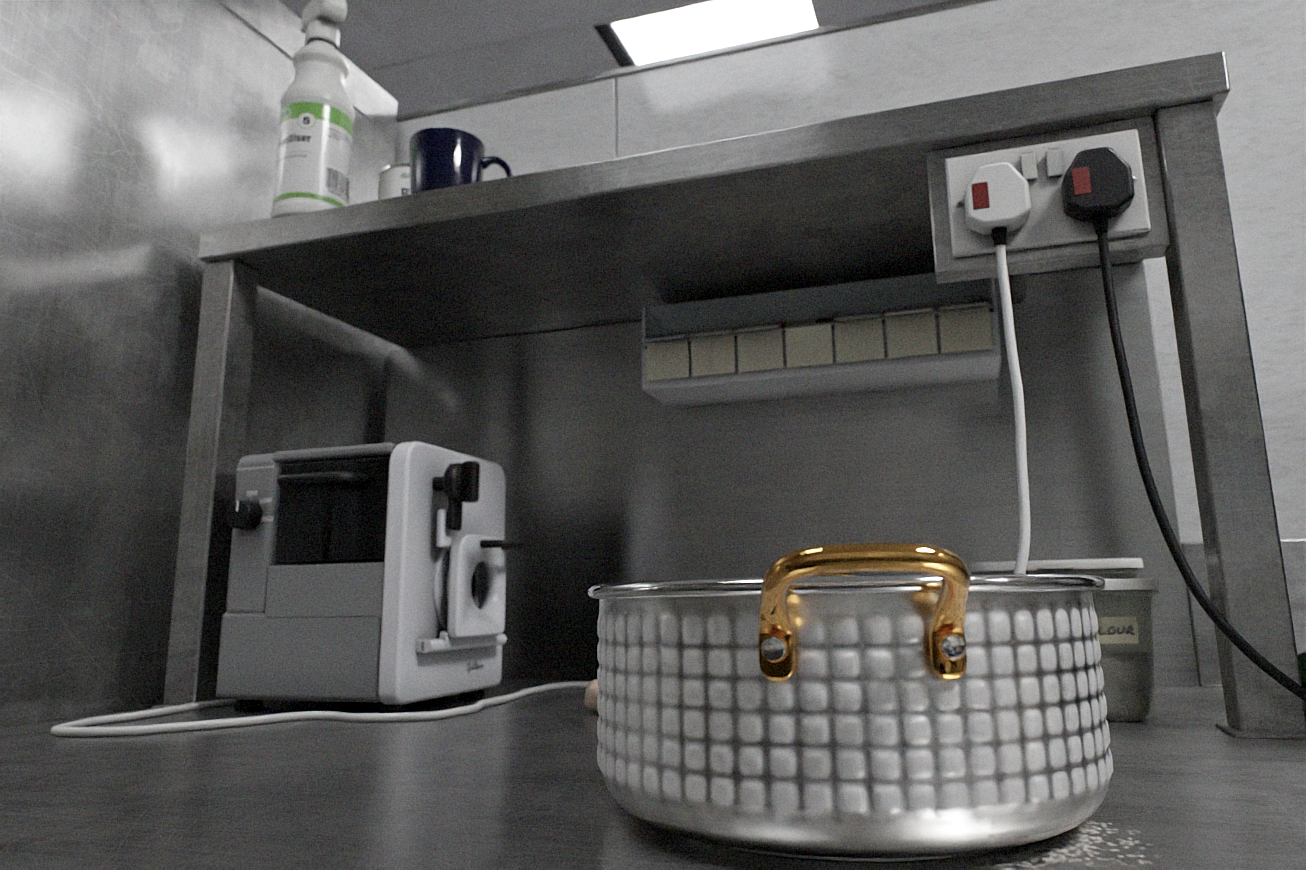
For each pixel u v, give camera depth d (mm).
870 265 1024
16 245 828
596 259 993
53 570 837
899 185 826
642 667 363
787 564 292
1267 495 629
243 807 442
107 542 892
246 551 868
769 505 1105
